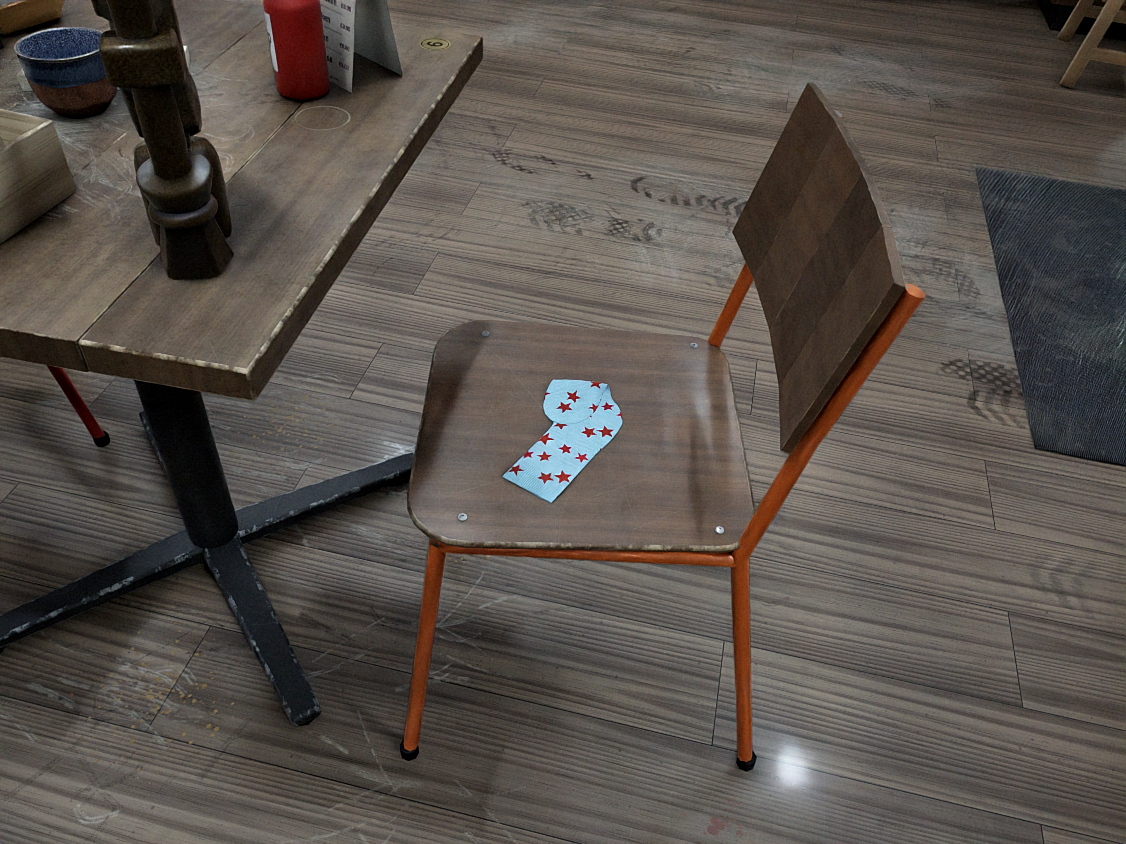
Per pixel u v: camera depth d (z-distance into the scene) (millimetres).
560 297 2058
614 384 1161
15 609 1341
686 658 1398
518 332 1227
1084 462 1769
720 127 2733
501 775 1247
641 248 2225
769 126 2758
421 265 2116
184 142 705
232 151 926
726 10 3460
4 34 1090
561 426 1096
